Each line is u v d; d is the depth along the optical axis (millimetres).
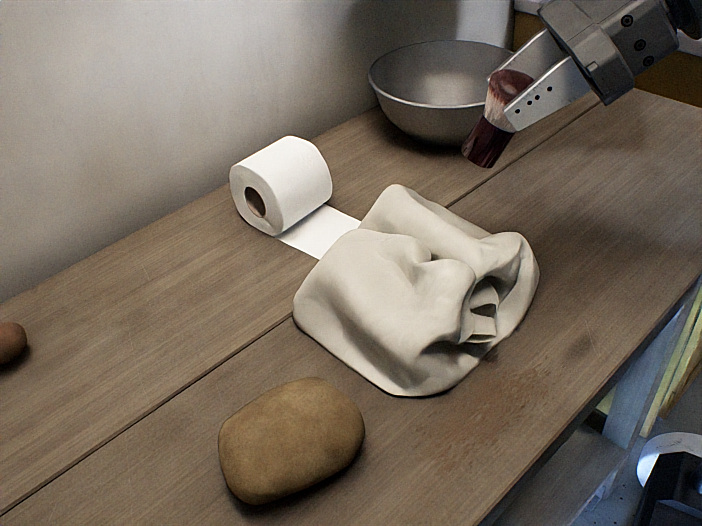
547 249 637
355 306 509
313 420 435
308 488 456
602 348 534
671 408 1295
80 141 645
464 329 513
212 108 740
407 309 504
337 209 717
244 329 584
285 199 647
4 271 648
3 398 541
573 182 723
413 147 808
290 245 674
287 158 659
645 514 1042
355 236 550
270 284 629
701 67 891
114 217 712
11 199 620
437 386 501
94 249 712
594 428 1181
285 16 754
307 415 435
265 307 604
